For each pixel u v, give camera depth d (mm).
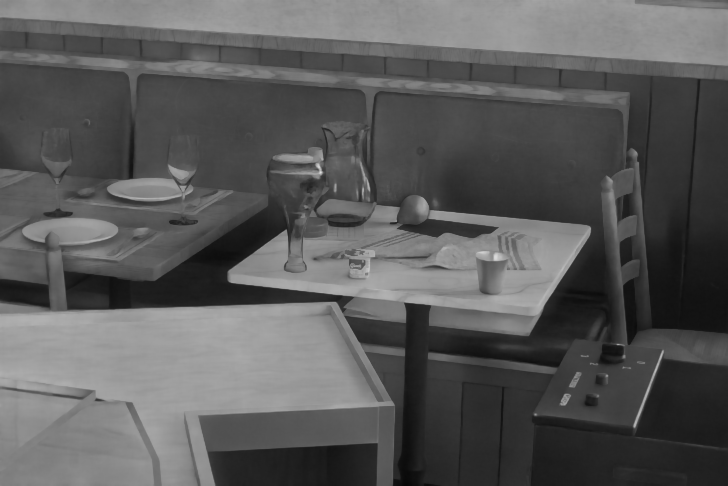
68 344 2670
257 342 2703
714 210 4135
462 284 3324
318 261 3464
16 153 4596
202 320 2809
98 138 4518
